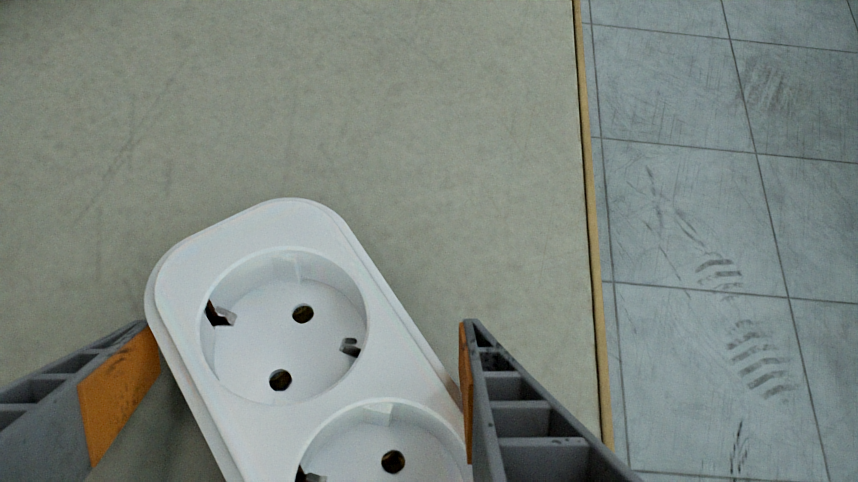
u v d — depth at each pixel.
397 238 0.214
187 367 0.148
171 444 0.178
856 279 1.119
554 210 0.225
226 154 0.224
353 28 0.258
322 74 0.245
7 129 0.222
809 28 1.414
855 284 1.114
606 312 1.049
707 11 1.412
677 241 1.125
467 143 0.235
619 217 1.139
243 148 0.226
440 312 0.203
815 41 1.396
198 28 0.251
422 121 0.238
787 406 1.000
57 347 0.188
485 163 0.232
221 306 0.168
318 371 0.168
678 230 1.136
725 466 0.948
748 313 1.070
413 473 0.158
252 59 0.246
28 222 0.206
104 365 0.141
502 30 0.264
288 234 0.167
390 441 0.161
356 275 0.163
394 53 0.253
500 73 0.253
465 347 0.150
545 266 0.214
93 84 0.234
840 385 1.024
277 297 0.177
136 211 0.211
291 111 0.235
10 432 0.110
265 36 0.252
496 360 0.147
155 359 0.167
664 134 1.237
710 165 1.211
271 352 0.169
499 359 0.145
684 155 1.217
